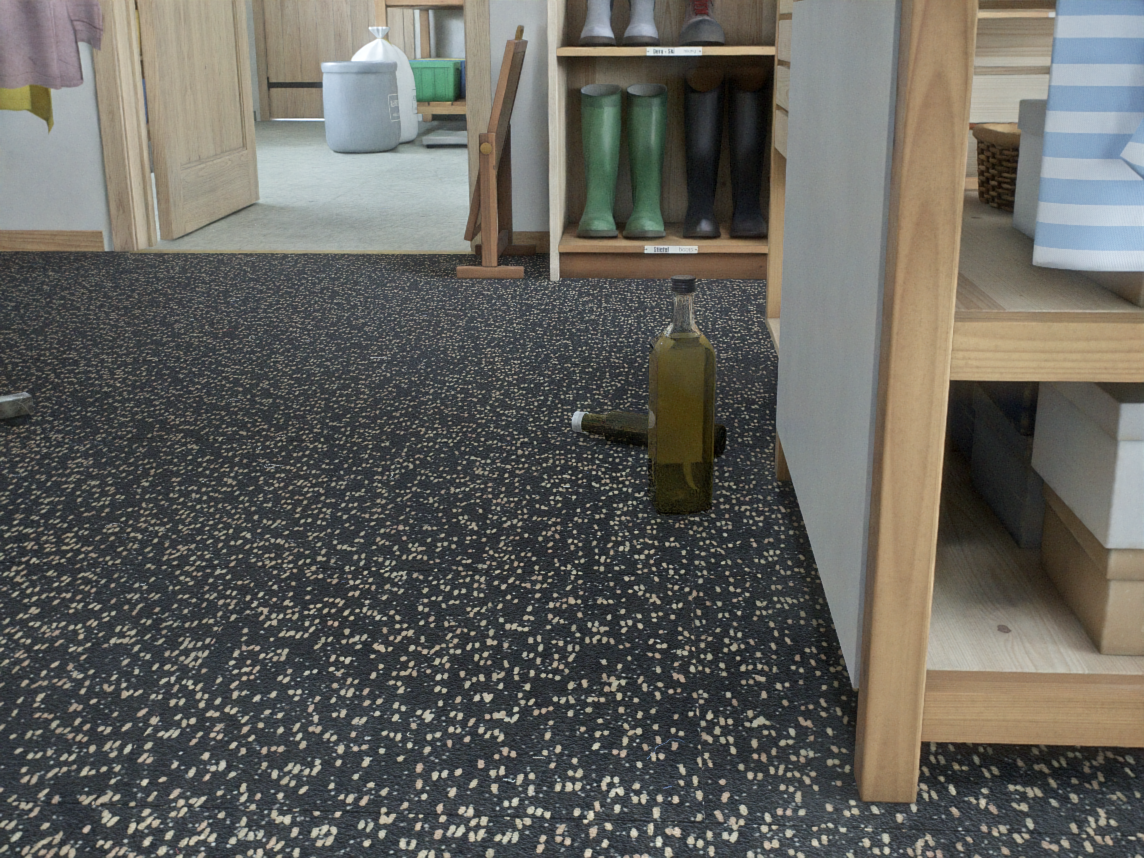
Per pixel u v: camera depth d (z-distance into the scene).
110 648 1.365
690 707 1.239
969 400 1.604
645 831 1.048
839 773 1.128
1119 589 1.097
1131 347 0.967
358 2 8.983
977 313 0.999
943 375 0.977
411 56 9.049
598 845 1.031
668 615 1.433
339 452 1.992
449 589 1.503
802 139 1.538
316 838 1.042
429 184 5.410
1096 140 0.871
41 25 1.872
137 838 1.044
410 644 1.369
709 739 1.183
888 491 1.006
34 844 1.037
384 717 1.225
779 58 2.191
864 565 1.072
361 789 1.109
